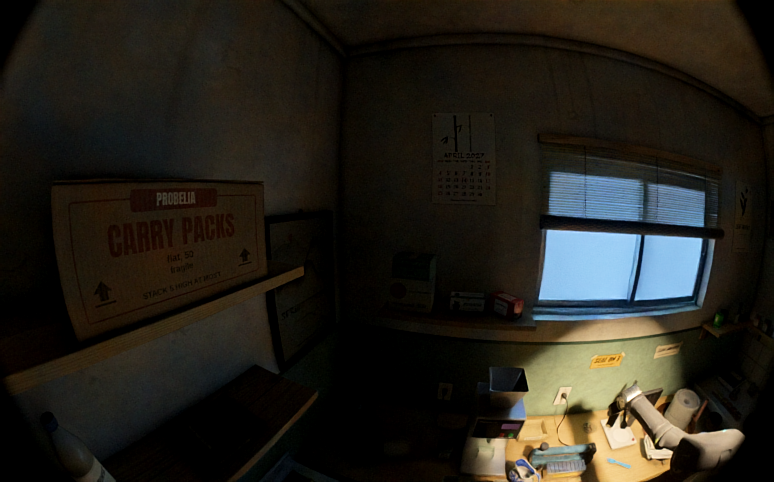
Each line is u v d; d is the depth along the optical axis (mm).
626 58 617
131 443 201
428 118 995
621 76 667
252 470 521
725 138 401
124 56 229
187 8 320
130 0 176
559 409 886
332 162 1081
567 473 490
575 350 859
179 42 342
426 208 1038
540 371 921
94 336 130
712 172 481
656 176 710
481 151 939
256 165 664
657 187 654
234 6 446
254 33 548
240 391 512
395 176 1067
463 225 995
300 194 881
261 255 427
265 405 484
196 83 423
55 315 117
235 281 366
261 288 410
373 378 1207
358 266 1164
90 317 131
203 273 305
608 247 878
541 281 996
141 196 208
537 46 794
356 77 1078
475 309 872
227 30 457
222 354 534
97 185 148
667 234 625
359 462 765
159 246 235
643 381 700
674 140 595
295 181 848
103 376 208
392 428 982
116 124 261
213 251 324
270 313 723
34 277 107
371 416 1065
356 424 1003
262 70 620
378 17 804
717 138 439
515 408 711
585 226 773
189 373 422
